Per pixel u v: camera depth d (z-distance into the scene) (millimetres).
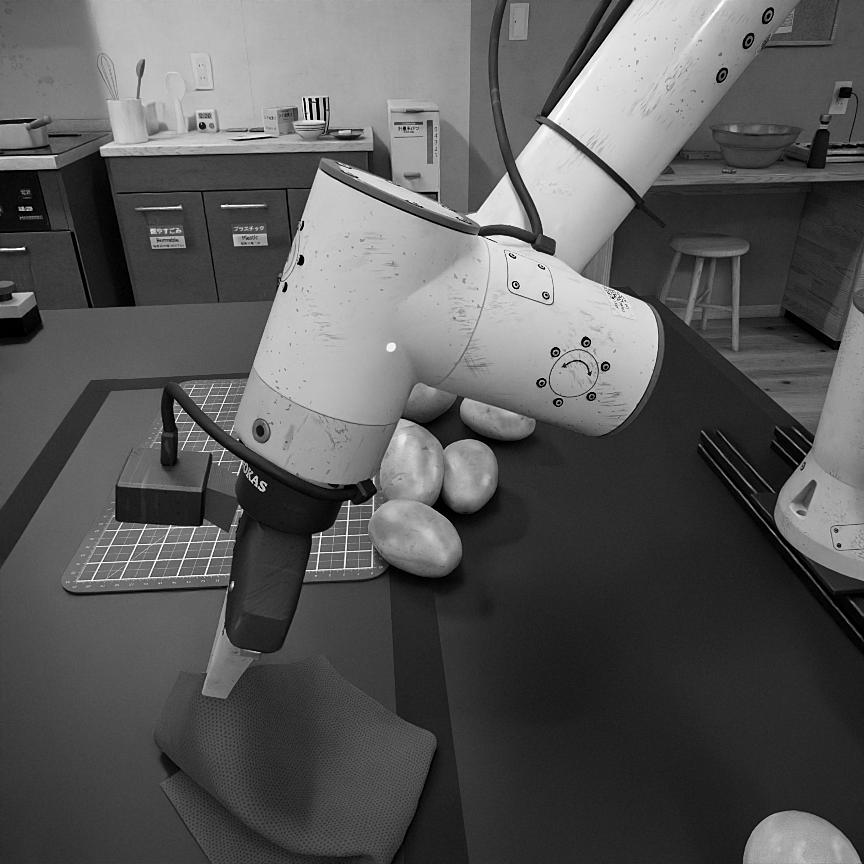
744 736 515
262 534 367
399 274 316
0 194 2285
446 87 2813
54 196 2300
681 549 700
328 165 316
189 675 484
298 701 515
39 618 626
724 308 2974
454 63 2775
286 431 343
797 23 2793
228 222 2554
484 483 730
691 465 834
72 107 2739
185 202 2511
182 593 652
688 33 396
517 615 623
